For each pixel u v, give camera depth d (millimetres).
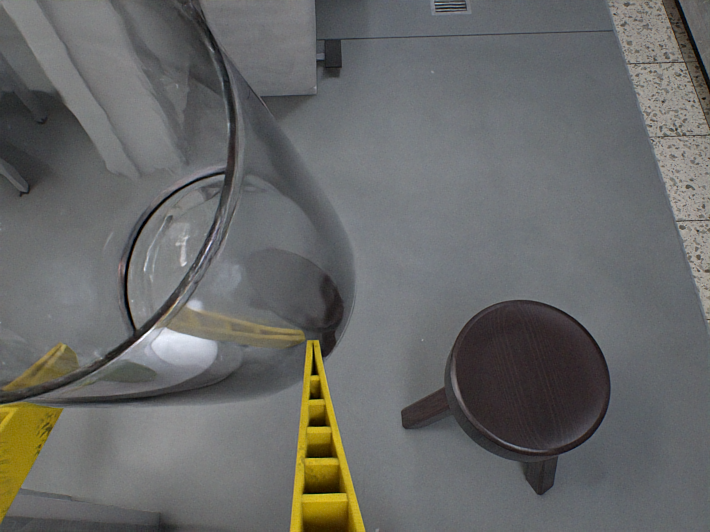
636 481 1367
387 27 1990
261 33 1610
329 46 1900
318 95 1864
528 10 2023
